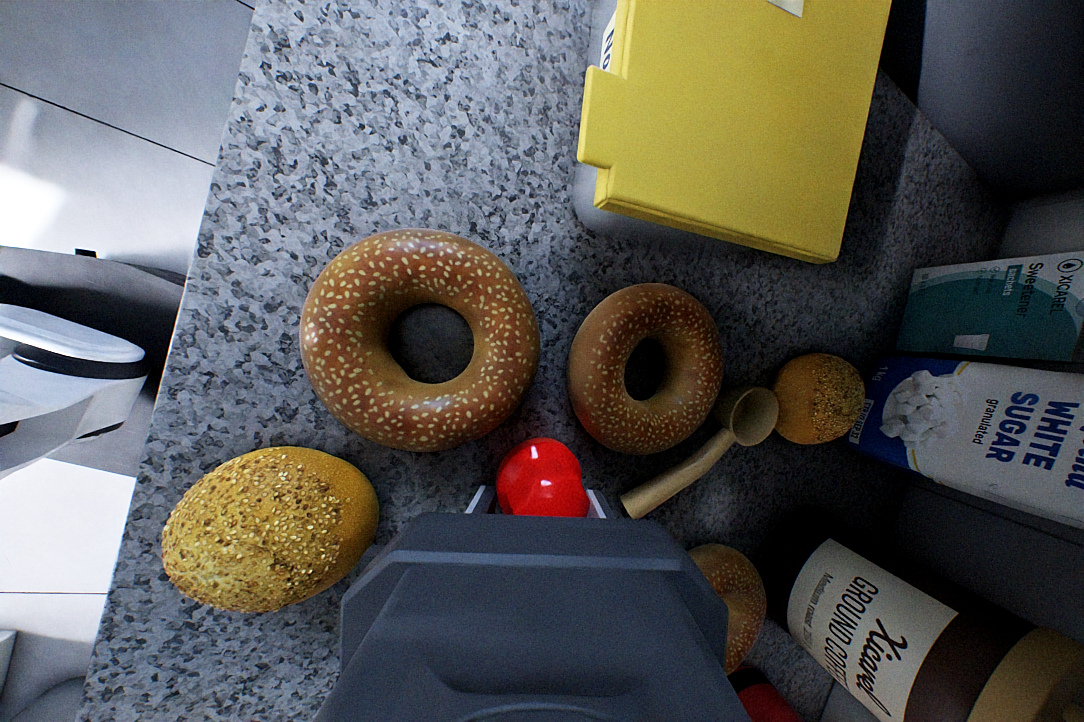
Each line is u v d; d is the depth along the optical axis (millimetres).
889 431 242
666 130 109
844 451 279
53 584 799
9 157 675
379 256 117
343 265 115
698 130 113
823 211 138
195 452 134
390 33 134
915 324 269
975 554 274
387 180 142
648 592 82
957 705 159
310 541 122
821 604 217
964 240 290
